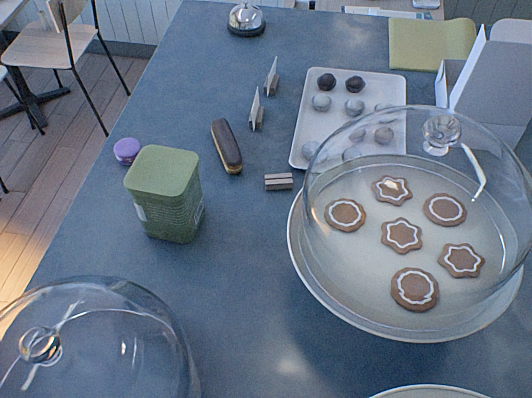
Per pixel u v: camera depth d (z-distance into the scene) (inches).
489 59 26.52
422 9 73.07
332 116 34.96
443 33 41.02
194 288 26.54
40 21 103.63
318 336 24.77
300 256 22.74
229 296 26.22
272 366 23.84
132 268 27.36
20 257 88.20
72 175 100.48
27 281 85.11
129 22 117.52
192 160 26.06
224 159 31.05
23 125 110.05
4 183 99.41
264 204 30.13
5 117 111.80
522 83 27.56
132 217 29.59
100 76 121.01
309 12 43.74
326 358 24.06
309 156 31.86
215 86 37.33
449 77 36.51
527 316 25.35
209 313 25.62
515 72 26.93
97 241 28.52
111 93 116.80
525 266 27.21
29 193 97.57
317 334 24.84
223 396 22.97
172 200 24.80
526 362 23.85
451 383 23.25
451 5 100.45
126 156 31.45
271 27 42.29
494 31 25.47
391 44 40.04
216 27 42.37
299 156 32.53
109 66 123.44
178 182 25.14
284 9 44.09
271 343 24.57
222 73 38.33
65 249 28.20
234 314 25.57
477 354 24.12
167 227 27.20
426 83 37.33
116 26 119.08
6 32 126.37
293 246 22.94
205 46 40.62
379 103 34.98
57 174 100.69
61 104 114.44
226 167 31.27
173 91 37.01
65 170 101.37
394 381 23.34
